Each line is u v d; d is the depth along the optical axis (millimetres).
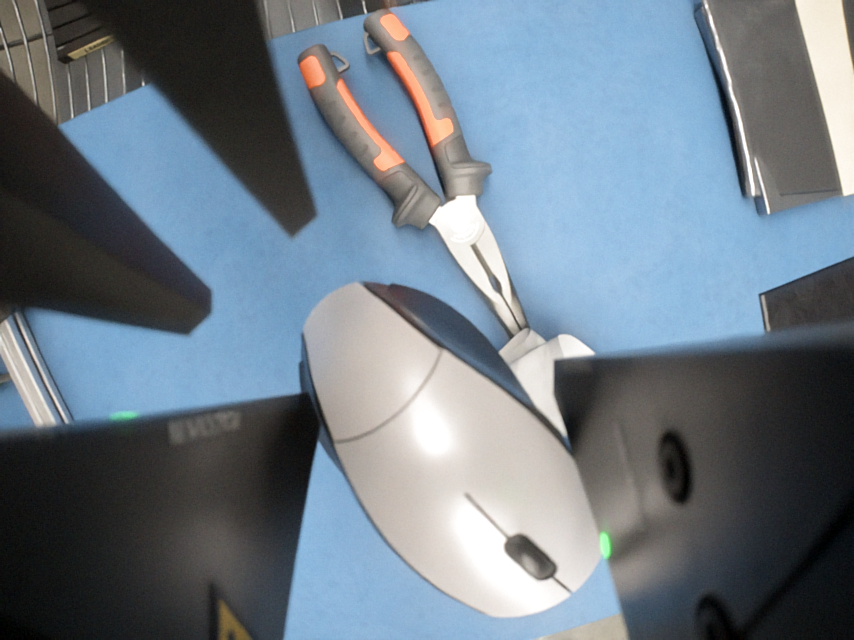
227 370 283
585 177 278
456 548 89
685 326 287
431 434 88
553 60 271
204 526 56
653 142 277
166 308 56
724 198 281
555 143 276
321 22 628
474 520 88
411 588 298
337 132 252
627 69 272
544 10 268
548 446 95
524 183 277
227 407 70
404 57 244
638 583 58
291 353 283
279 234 277
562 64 271
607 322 286
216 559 57
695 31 270
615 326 286
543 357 236
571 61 271
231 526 63
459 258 266
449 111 251
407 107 272
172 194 272
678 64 272
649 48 271
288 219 61
